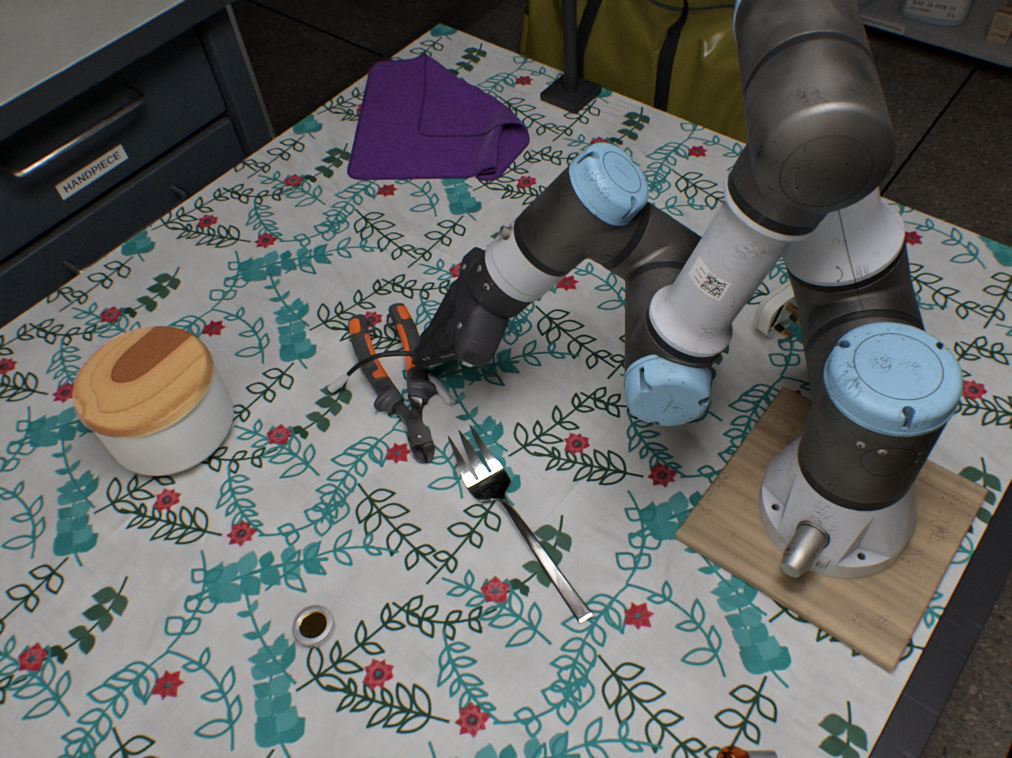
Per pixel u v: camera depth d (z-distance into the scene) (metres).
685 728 0.679
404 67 1.245
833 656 0.707
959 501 0.774
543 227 0.679
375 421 0.872
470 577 0.765
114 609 0.764
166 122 1.188
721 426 0.848
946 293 0.937
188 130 1.222
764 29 0.519
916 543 0.752
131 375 0.803
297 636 0.729
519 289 0.723
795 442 0.741
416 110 1.182
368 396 0.892
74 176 1.115
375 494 0.821
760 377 0.881
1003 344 0.891
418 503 0.813
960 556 0.754
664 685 0.700
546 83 1.207
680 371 0.615
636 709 0.690
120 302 0.991
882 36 2.507
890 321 0.649
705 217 1.028
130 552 0.797
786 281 0.959
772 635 0.720
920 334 0.628
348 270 1.004
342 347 0.934
